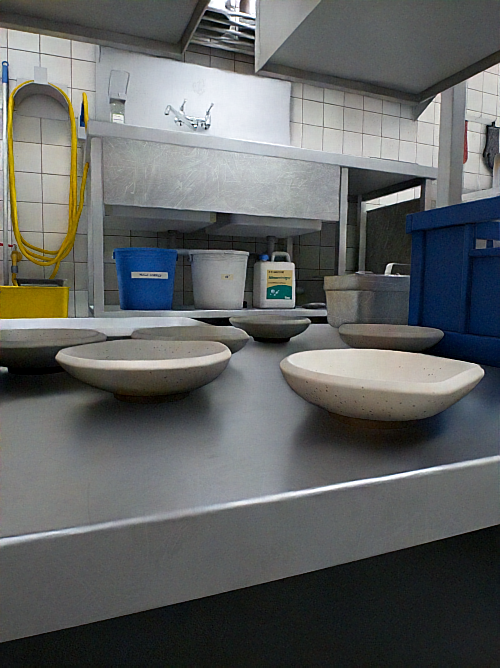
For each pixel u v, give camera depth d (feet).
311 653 1.118
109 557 0.482
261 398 1.035
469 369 0.818
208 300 6.912
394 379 0.989
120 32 2.561
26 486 0.563
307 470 0.628
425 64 2.877
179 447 0.712
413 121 10.214
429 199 7.900
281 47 2.710
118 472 0.612
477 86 10.784
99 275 6.063
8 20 2.363
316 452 0.698
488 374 1.364
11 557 0.446
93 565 0.476
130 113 7.964
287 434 0.782
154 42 2.640
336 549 0.589
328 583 1.393
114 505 0.519
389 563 1.498
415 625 1.215
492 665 1.078
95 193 5.942
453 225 1.631
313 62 2.887
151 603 0.504
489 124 11.009
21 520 0.480
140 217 6.334
